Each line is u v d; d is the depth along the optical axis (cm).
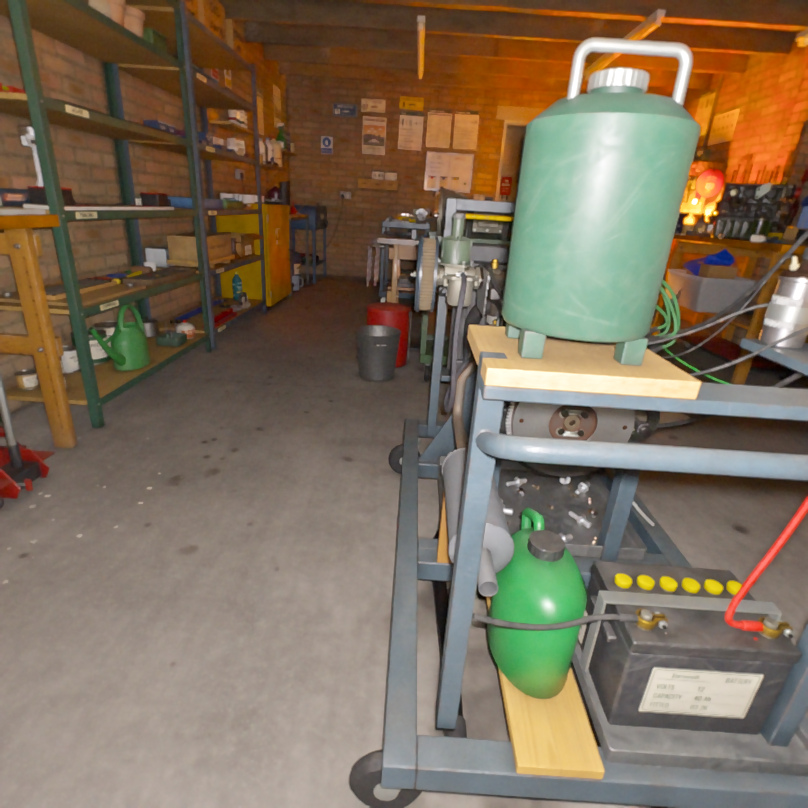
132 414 221.8
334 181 637.9
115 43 223.7
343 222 656.2
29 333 172.9
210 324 316.8
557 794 71.2
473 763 71.0
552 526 125.6
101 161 264.0
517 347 58.3
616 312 49.2
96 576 128.2
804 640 69.7
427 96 599.3
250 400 245.6
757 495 188.3
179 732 92.4
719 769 72.0
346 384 275.9
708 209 498.4
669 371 52.7
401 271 653.0
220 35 313.9
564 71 509.9
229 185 442.9
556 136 46.1
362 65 512.8
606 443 46.1
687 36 398.0
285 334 370.0
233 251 373.6
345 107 605.4
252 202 419.1
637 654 70.6
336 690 102.3
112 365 245.9
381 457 198.3
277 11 399.1
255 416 228.0
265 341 348.5
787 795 69.9
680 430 243.4
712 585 79.7
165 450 192.8
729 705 73.8
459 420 125.2
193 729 93.1
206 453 192.6
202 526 150.1
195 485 171.0
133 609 118.8
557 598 73.4
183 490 167.7
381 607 124.2
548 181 47.7
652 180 44.8
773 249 283.3
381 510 163.8
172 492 166.1
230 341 343.0
